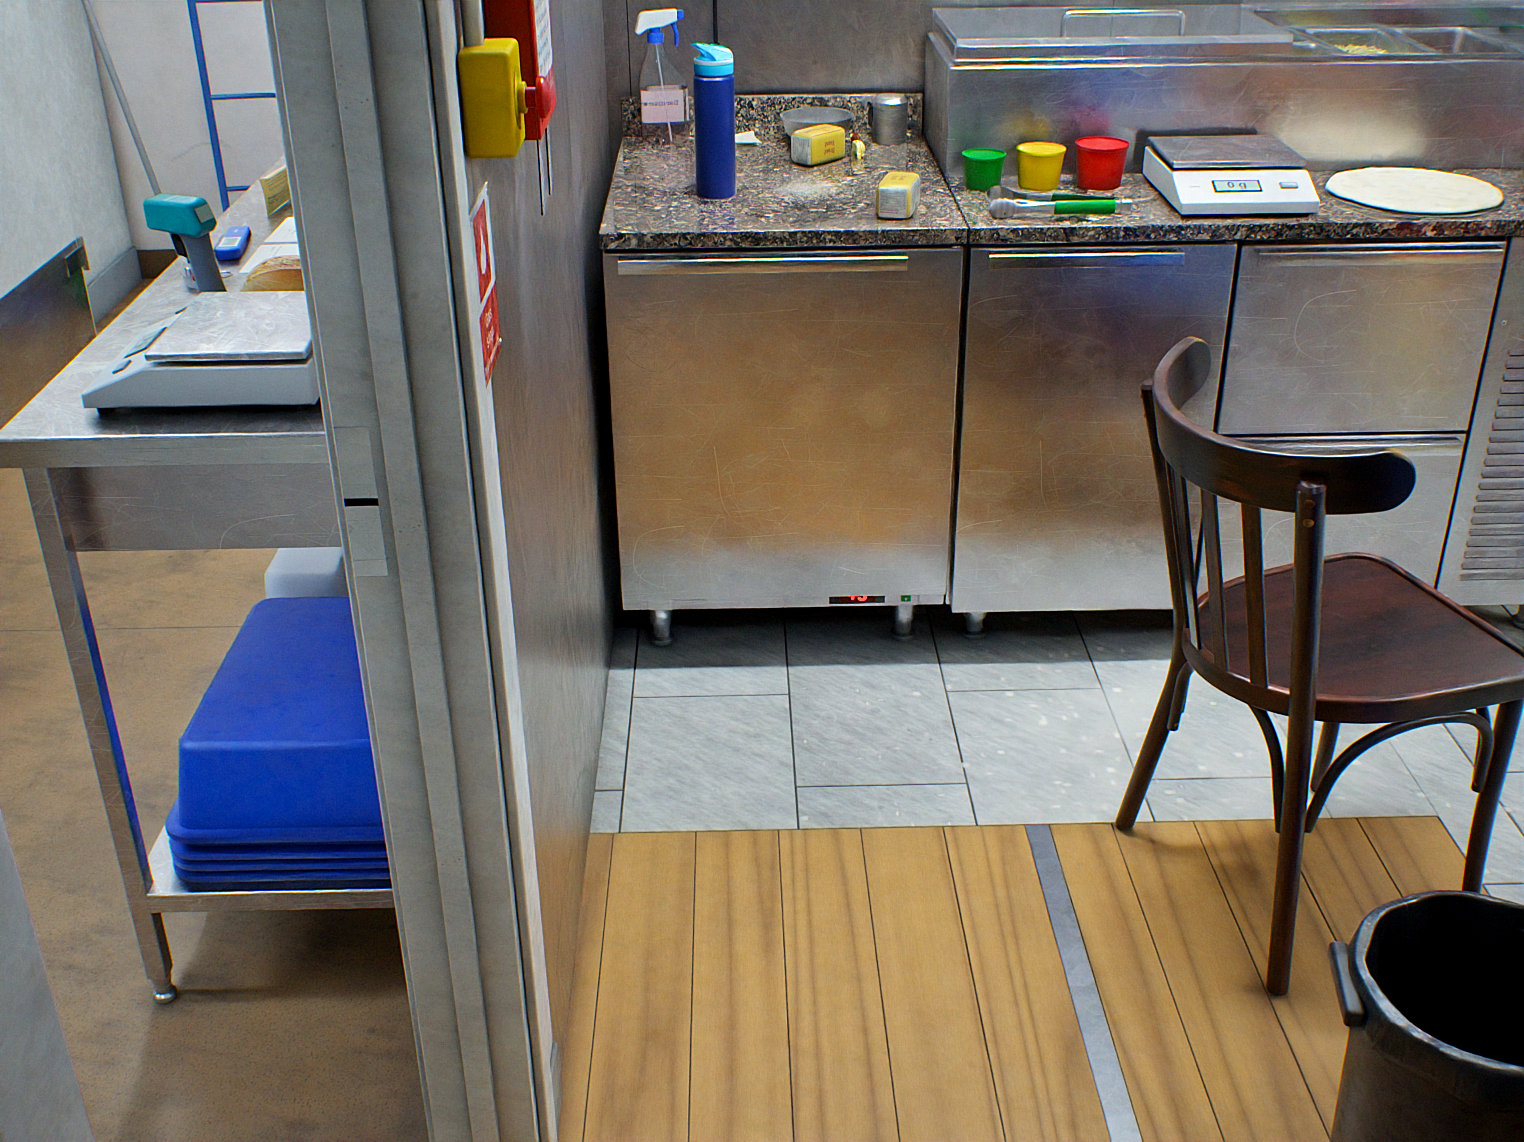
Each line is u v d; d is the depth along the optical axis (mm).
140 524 2029
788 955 2398
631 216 2794
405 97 1354
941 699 3024
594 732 2792
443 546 1552
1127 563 3029
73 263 4618
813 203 2859
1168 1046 2226
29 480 1931
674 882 2552
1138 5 3282
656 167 3104
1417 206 2773
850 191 2931
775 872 2572
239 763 2196
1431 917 1741
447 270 1429
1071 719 2960
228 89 5126
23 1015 535
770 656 3170
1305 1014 2279
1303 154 3015
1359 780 2781
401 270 1423
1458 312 2811
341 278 1425
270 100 5144
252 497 2015
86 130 4971
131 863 2200
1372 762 2829
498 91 1511
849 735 2919
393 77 1346
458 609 1584
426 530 1537
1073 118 2975
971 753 2865
